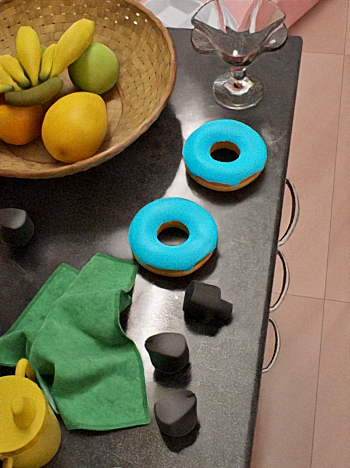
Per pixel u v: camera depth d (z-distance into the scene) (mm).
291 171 1805
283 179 821
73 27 840
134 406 686
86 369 688
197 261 740
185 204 770
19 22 1005
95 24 871
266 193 811
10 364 697
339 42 2037
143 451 665
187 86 911
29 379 688
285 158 837
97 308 714
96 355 713
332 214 1725
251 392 687
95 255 772
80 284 756
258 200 807
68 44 830
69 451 671
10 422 603
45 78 828
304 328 1572
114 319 702
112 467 659
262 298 740
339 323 1571
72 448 672
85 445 672
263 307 734
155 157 853
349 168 1795
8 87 819
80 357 704
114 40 925
